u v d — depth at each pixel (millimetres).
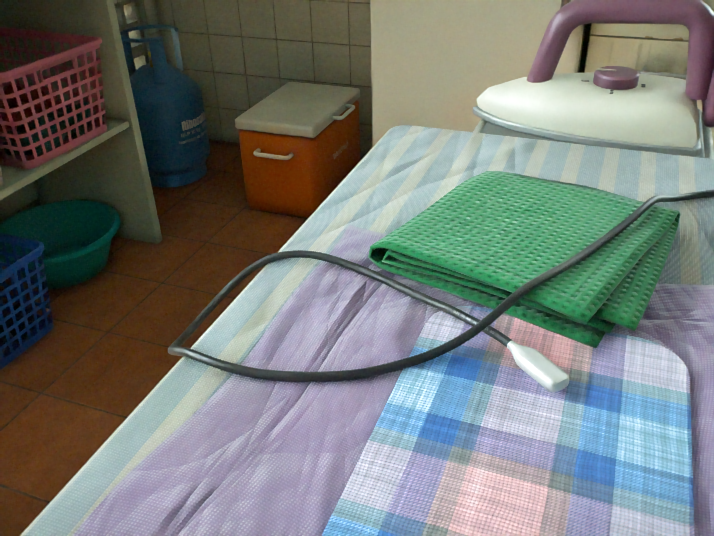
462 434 328
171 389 364
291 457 321
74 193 2260
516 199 498
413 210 526
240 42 2703
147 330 1858
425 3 1770
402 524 286
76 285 2053
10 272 1680
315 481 309
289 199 2356
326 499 301
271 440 330
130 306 1955
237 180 2641
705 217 506
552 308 383
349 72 2604
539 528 283
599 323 384
